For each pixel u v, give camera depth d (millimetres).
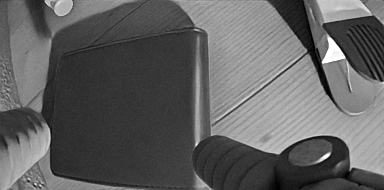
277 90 142
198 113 130
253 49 153
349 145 122
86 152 139
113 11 188
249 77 148
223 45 158
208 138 73
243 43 155
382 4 137
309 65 141
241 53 154
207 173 60
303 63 143
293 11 153
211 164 59
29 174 205
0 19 299
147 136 131
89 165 136
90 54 159
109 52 154
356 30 105
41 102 183
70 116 151
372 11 138
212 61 157
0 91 232
